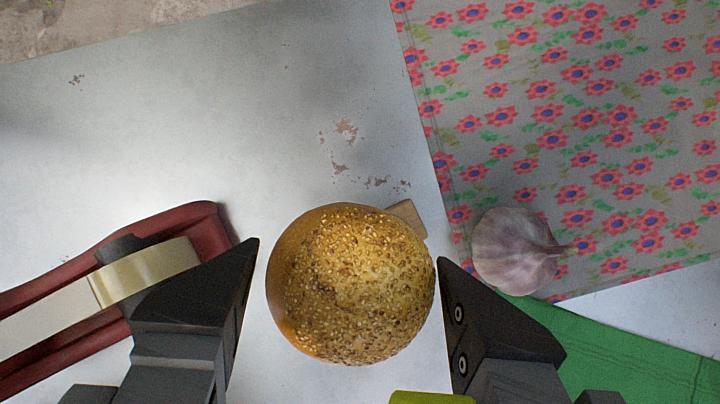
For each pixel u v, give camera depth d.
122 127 0.274
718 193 0.282
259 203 0.274
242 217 0.273
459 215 0.277
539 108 0.281
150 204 0.272
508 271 0.236
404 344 0.166
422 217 0.277
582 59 0.284
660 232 0.280
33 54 1.151
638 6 0.287
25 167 0.271
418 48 0.281
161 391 0.102
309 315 0.155
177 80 0.276
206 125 0.275
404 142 0.279
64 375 0.265
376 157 0.278
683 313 0.279
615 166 0.281
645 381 0.272
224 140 0.275
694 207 0.281
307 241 0.162
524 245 0.234
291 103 0.278
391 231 0.163
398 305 0.155
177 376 0.106
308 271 0.157
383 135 0.278
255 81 0.278
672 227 0.280
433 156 0.278
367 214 0.167
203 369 0.109
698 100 0.285
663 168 0.282
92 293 0.199
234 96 0.277
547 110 0.282
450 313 0.155
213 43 0.278
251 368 0.269
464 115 0.280
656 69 0.285
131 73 0.275
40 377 0.229
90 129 0.273
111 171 0.272
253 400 0.268
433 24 0.282
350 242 0.157
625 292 0.278
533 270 0.235
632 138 0.282
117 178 0.272
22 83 0.273
